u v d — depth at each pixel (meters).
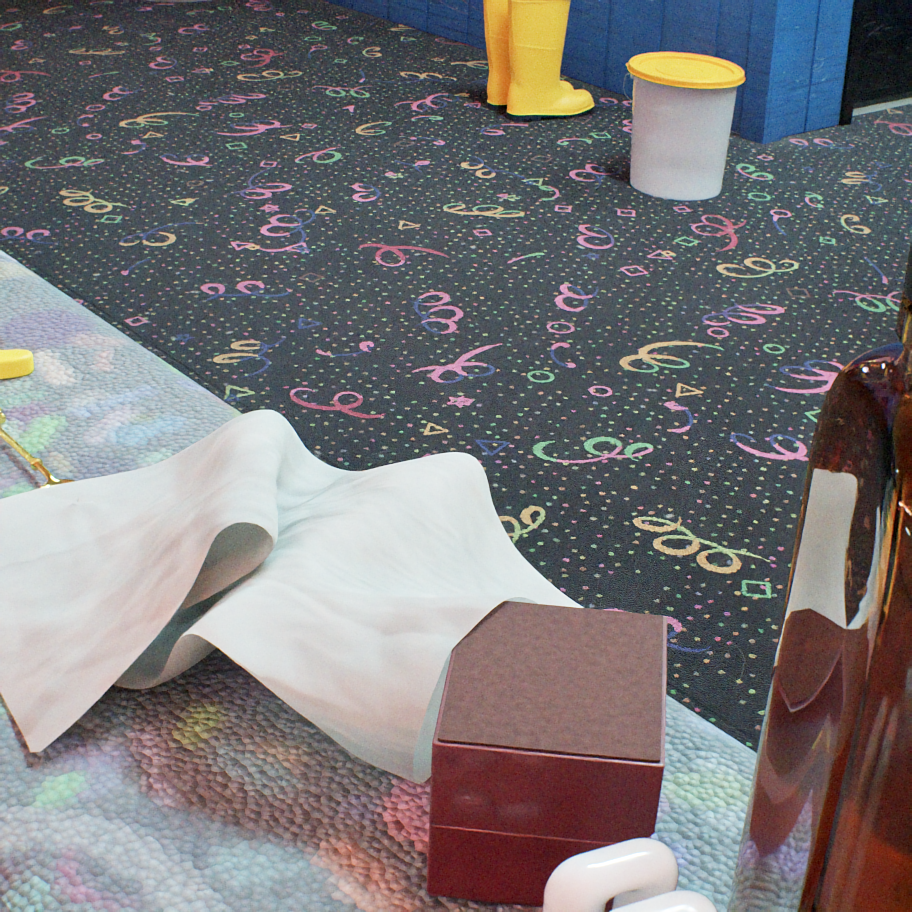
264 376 2.730
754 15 3.981
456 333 2.923
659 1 4.233
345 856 0.421
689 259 3.315
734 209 3.617
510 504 2.380
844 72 4.236
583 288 3.143
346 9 5.304
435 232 3.387
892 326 3.055
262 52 4.734
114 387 0.665
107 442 0.622
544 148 3.958
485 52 4.824
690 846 0.430
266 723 0.471
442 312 3.006
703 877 0.419
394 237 3.350
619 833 0.389
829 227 3.547
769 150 4.053
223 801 0.438
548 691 0.401
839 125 4.315
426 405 2.658
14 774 0.442
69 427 0.632
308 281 3.116
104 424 0.635
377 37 4.949
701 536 2.320
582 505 2.386
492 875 0.400
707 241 3.418
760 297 3.149
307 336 2.884
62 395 0.657
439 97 4.339
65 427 0.632
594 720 0.391
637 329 2.976
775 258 3.349
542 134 4.065
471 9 4.832
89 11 5.223
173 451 0.618
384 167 3.768
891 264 3.360
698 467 2.507
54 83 4.383
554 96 4.173
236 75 4.485
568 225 3.462
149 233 3.323
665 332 2.970
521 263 3.248
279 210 3.474
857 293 3.198
